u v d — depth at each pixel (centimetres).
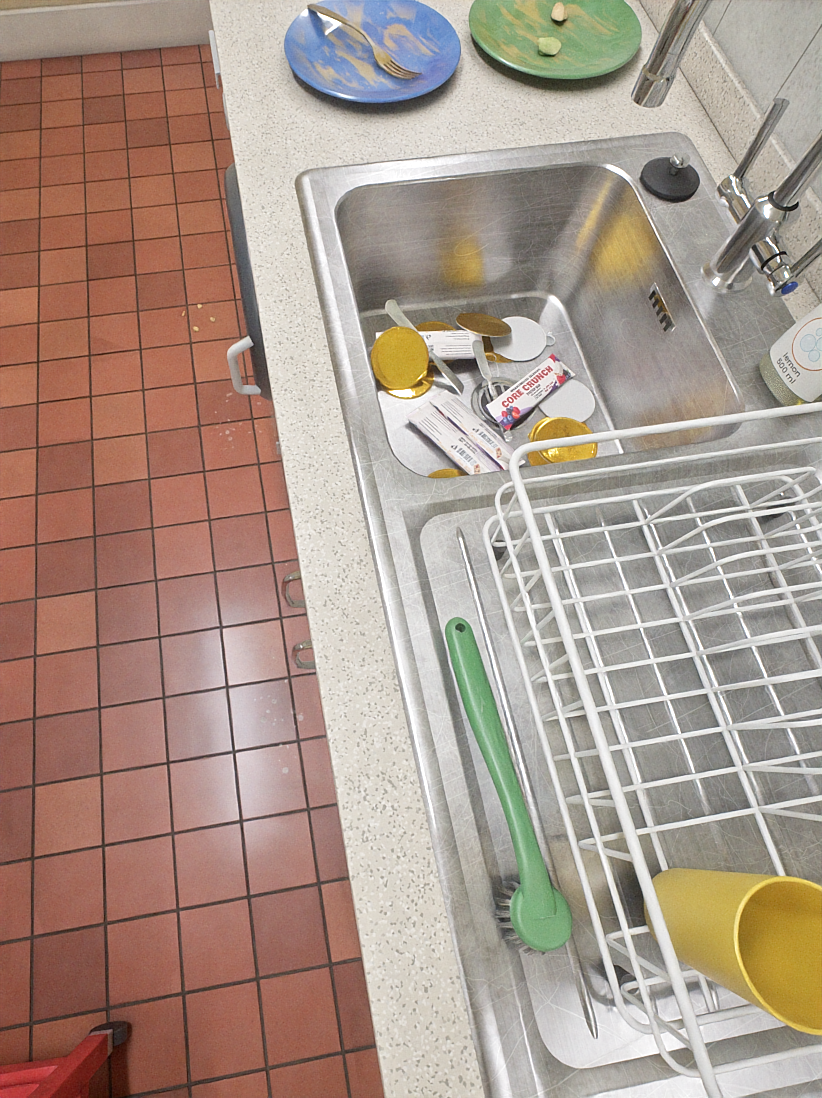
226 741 132.5
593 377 79.5
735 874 33.8
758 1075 38.1
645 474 54.1
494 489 53.2
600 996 40.0
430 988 39.8
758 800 44.6
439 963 40.3
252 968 117.1
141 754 131.3
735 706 47.1
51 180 196.3
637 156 69.3
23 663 138.3
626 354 72.6
